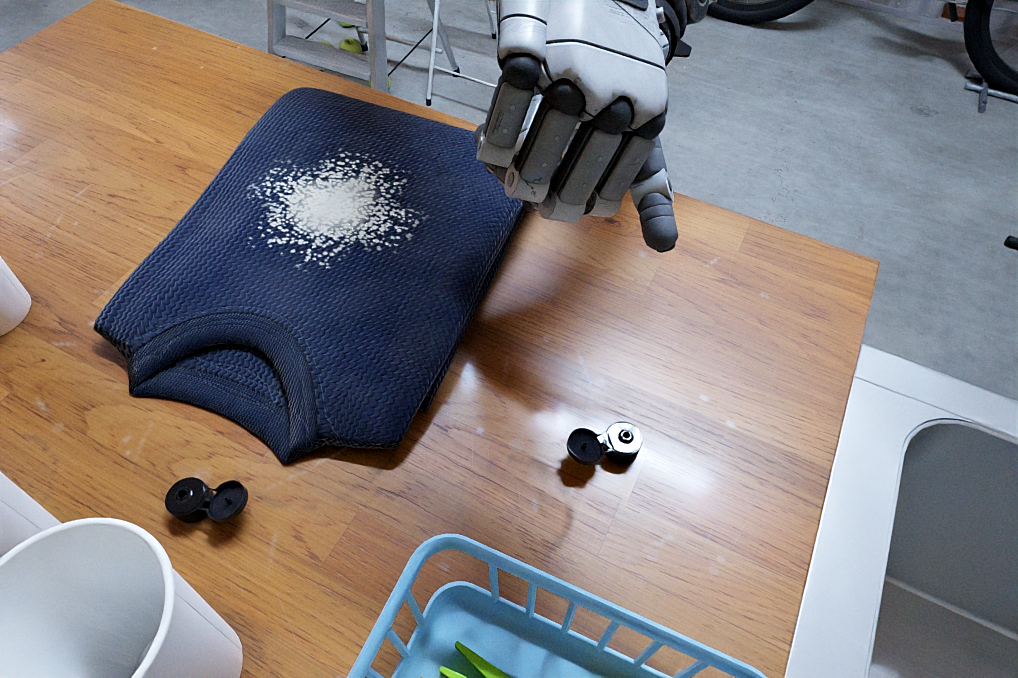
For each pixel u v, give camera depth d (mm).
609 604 325
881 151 2088
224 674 350
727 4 2487
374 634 314
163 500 437
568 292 551
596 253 578
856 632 427
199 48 751
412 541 425
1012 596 647
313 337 481
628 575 416
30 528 342
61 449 457
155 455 456
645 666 366
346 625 395
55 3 2494
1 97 689
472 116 2145
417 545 424
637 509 441
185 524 428
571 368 507
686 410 487
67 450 457
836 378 507
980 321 1692
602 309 541
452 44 2392
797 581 416
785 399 495
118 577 330
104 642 346
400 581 330
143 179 620
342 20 1762
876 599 440
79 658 329
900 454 503
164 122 671
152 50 746
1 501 320
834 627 429
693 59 2371
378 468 454
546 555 422
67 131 659
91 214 592
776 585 414
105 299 535
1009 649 680
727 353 518
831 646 422
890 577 717
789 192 1964
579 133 265
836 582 446
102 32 766
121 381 490
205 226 536
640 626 321
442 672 368
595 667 381
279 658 383
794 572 419
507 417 480
